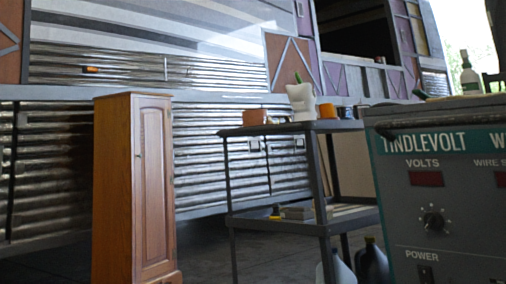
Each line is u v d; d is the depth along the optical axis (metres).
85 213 3.187
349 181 4.975
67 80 3.321
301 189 4.666
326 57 5.511
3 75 3.054
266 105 4.623
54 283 3.356
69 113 3.270
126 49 3.701
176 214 3.635
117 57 3.629
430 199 1.182
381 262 1.938
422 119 1.129
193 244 4.280
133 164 2.924
